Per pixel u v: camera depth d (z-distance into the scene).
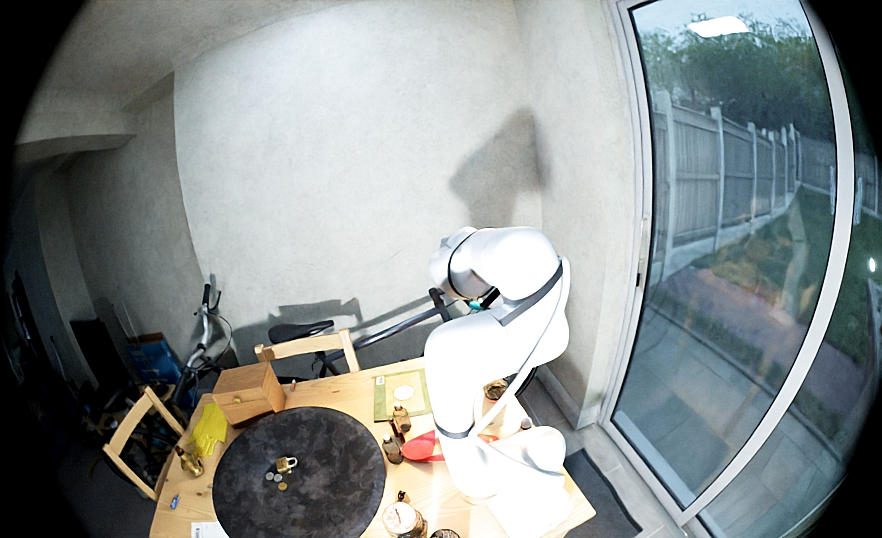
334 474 0.540
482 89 1.196
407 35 1.039
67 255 0.807
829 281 0.188
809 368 0.244
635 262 0.976
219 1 0.545
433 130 1.226
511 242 0.303
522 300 0.299
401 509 0.391
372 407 0.803
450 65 1.130
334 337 0.962
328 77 1.042
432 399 0.307
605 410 1.258
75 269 0.918
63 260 0.750
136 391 0.912
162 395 1.104
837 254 0.158
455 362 0.283
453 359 0.284
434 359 0.293
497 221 1.431
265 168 1.117
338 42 0.987
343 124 1.136
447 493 0.518
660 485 0.777
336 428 0.656
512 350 0.292
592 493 0.945
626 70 0.727
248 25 0.812
